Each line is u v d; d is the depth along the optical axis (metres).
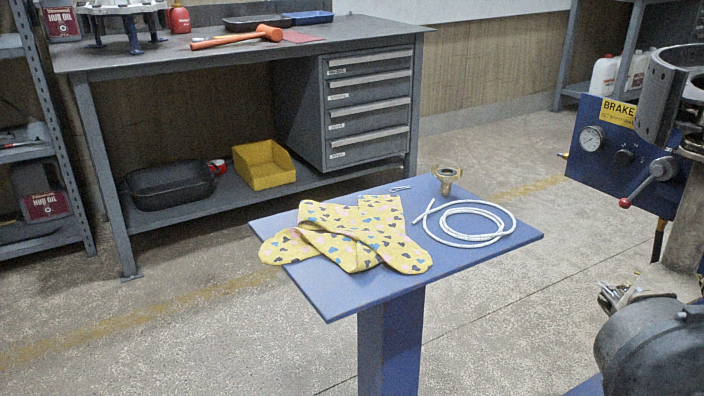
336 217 0.832
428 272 0.710
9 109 2.165
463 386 1.531
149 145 2.531
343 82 2.152
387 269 0.717
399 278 0.698
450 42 3.252
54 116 1.895
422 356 1.643
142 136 2.496
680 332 0.645
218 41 1.913
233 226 2.407
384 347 0.867
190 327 1.777
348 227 0.801
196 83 2.527
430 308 1.857
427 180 0.982
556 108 3.942
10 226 2.188
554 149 3.252
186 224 2.428
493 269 2.074
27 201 2.146
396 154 2.516
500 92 3.676
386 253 0.722
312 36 2.124
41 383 1.557
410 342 0.900
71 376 1.581
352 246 0.753
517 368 1.594
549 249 2.204
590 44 3.980
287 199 2.654
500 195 2.673
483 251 0.757
